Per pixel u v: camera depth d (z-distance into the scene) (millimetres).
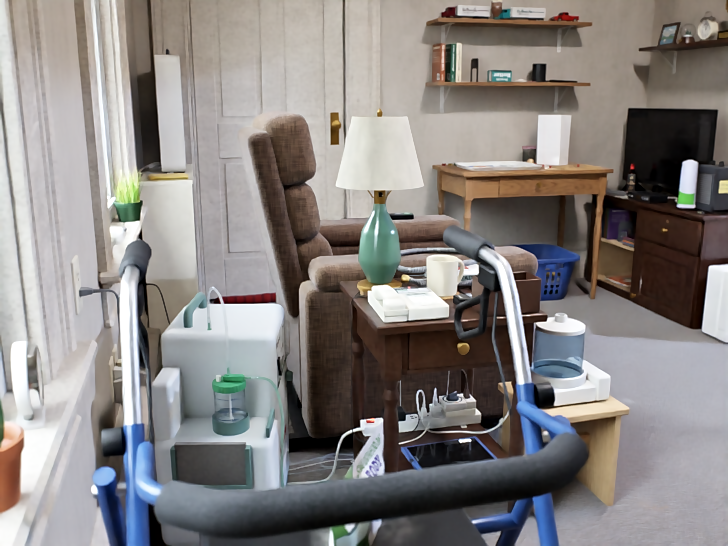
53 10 1382
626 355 3148
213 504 568
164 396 1560
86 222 1654
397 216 2861
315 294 2100
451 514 924
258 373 1663
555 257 4244
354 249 2794
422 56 3975
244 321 1725
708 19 3804
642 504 1987
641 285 3870
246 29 3754
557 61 4171
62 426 954
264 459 1588
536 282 1713
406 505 587
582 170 3796
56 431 932
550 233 4417
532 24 3909
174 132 3202
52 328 1125
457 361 1730
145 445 753
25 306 1052
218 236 3963
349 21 3820
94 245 1763
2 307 1032
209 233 3947
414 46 3951
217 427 1596
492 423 2454
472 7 3866
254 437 1592
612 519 1917
